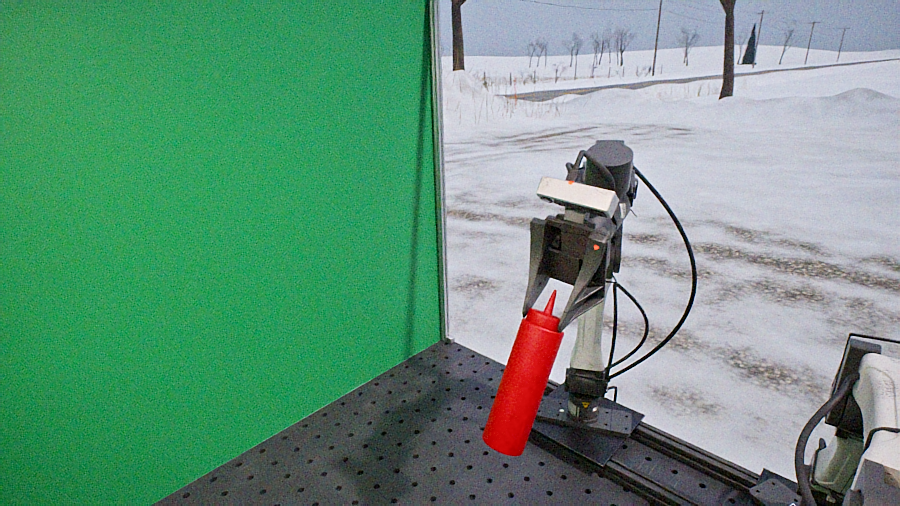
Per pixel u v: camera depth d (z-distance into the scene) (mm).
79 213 743
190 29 797
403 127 1170
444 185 1290
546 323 590
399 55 1115
